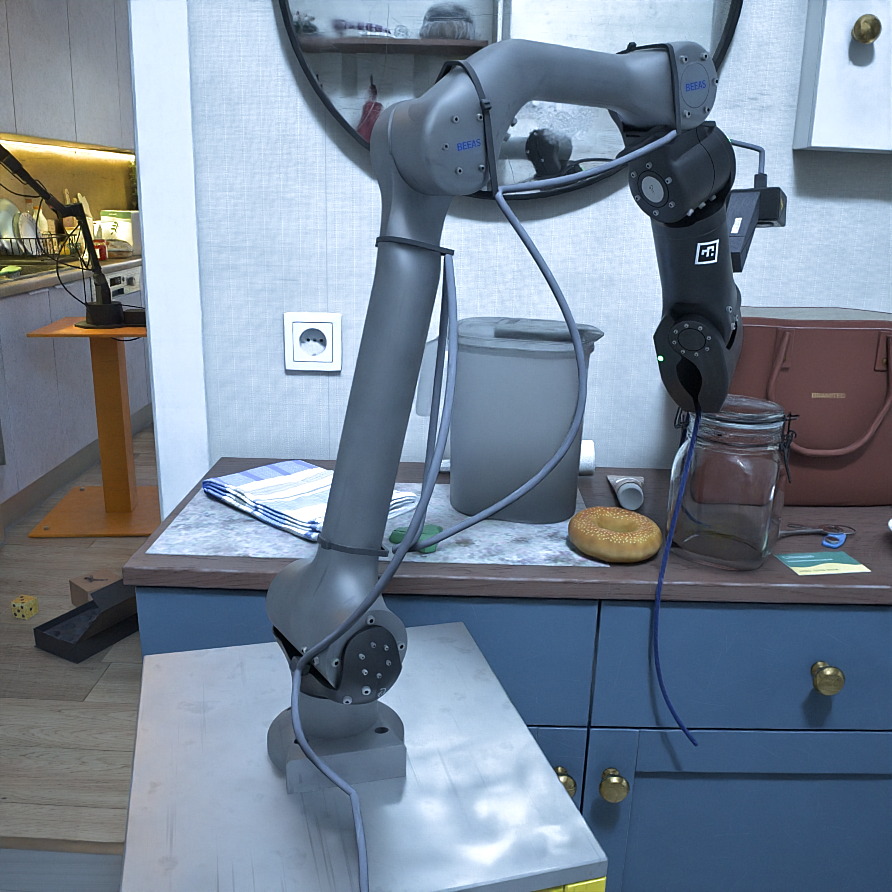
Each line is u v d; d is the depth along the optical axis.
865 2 1.025
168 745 0.654
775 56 1.105
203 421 1.246
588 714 0.951
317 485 1.100
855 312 1.139
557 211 1.166
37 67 3.682
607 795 0.922
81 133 4.158
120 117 4.640
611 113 0.702
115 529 3.153
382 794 0.607
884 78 1.050
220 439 1.265
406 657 0.791
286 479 1.114
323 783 0.610
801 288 1.190
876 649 0.903
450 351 0.532
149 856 0.541
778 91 1.117
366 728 0.640
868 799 0.967
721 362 0.792
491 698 0.729
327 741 0.624
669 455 1.263
